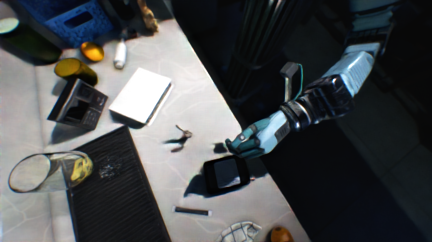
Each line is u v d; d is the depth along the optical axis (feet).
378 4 1.040
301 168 4.242
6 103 1.208
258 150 0.795
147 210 1.164
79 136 1.380
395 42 6.565
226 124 1.507
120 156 1.307
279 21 1.888
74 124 1.195
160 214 1.166
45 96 1.515
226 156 1.385
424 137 4.841
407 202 4.050
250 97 4.089
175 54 1.823
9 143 1.103
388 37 1.097
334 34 6.544
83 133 1.393
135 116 1.342
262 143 0.760
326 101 0.760
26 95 1.397
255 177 1.328
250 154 0.816
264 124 0.793
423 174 4.371
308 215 3.799
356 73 0.893
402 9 7.577
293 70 0.766
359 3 1.107
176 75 1.704
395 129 4.895
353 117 4.981
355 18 1.195
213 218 1.191
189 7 4.727
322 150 4.481
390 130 4.870
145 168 1.306
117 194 1.207
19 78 1.411
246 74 2.920
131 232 1.106
